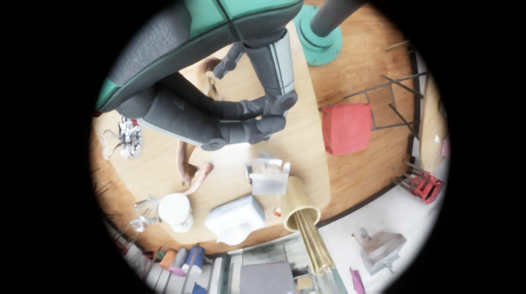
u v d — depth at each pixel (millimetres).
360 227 1288
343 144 658
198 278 1323
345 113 592
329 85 960
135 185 316
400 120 1166
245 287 1100
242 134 85
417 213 988
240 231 311
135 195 330
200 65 147
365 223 1297
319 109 717
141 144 271
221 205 377
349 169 1318
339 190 1421
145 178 312
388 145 1275
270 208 403
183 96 59
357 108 588
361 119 614
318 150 342
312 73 912
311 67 894
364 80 963
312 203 255
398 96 1049
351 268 906
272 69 53
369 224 1259
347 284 819
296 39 232
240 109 95
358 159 1283
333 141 641
